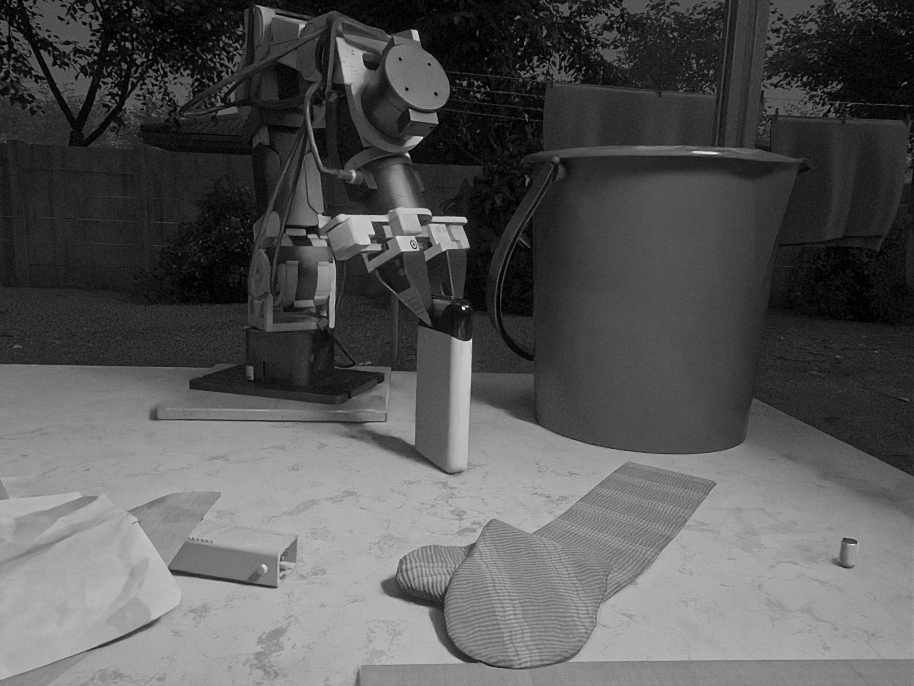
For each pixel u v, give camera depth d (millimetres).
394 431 666
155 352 5063
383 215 565
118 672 303
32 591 356
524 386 877
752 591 391
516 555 384
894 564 431
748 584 399
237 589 373
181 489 506
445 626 345
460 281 593
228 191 7964
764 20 849
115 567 363
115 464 552
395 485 528
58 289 8946
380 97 523
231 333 5964
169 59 10850
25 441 600
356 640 331
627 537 445
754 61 856
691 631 349
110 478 523
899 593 396
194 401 702
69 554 384
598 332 623
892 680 312
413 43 537
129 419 674
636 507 494
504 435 666
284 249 716
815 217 4416
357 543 430
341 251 519
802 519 494
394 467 567
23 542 410
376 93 525
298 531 444
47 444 594
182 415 675
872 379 5031
